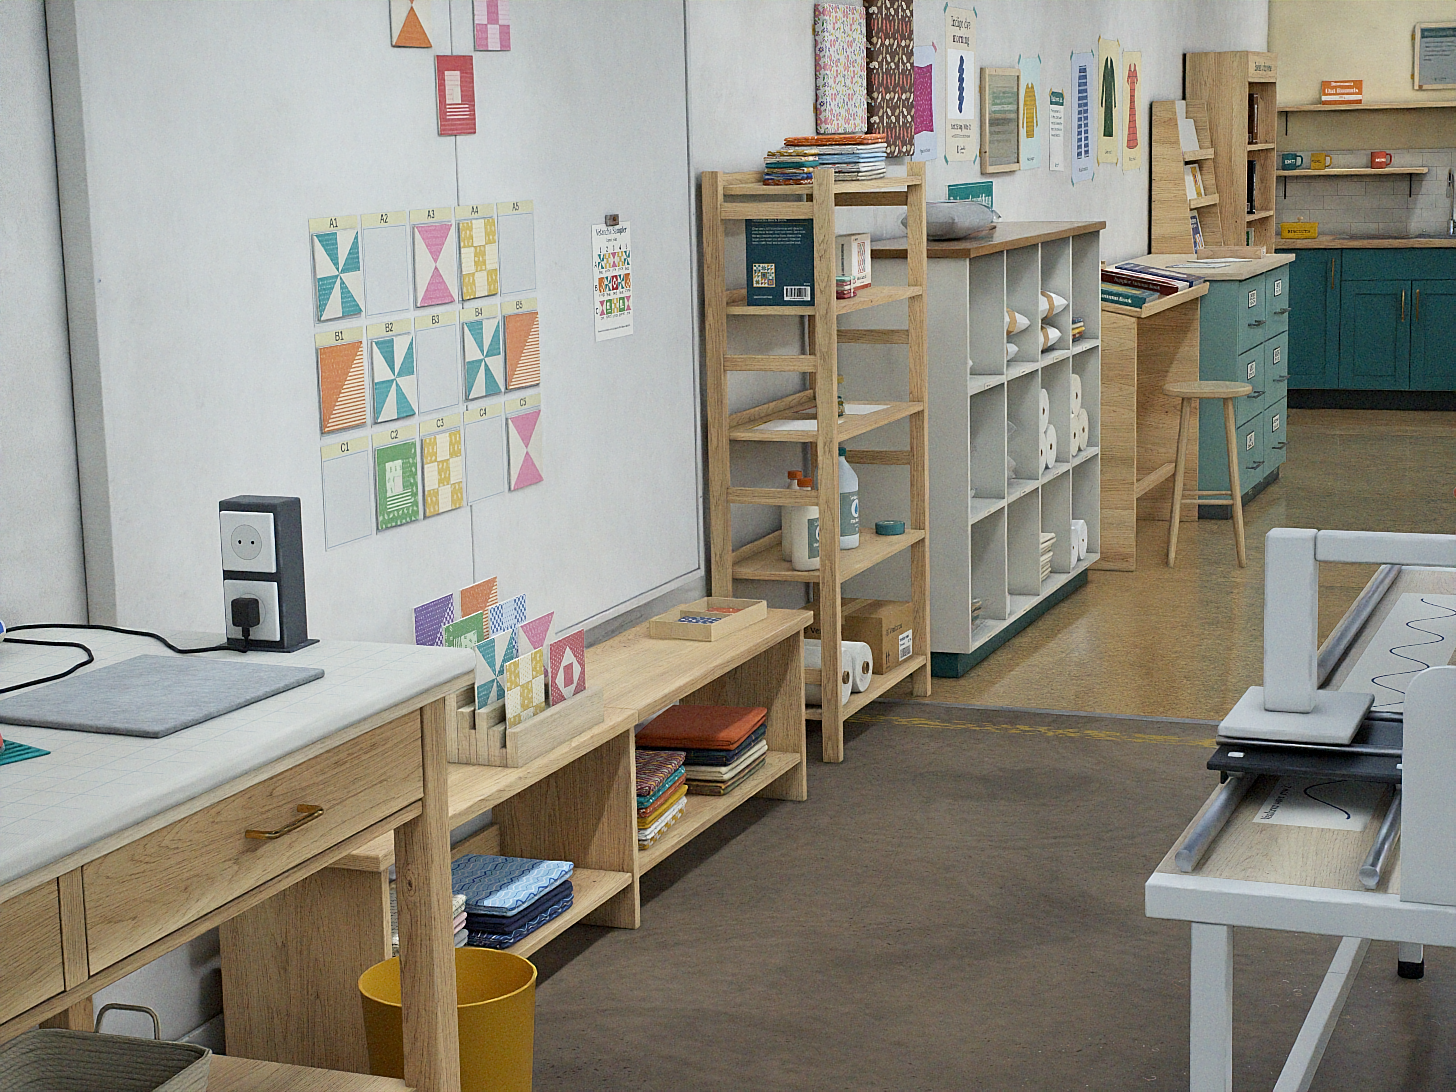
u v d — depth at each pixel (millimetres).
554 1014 4598
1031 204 9263
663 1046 4425
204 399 4150
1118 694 7008
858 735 6613
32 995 2668
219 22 4149
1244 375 9980
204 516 4164
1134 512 8836
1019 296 7808
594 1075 4299
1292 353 13471
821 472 6220
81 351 3880
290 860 3143
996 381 7362
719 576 6372
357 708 3194
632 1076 4290
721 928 5062
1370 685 3658
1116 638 7753
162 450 4044
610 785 5034
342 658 3447
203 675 3305
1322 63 13733
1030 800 5949
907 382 7142
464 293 4977
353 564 4627
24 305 3785
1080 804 5905
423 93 4804
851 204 6884
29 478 3812
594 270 5562
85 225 3839
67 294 3872
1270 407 10595
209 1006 4335
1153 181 11110
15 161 3752
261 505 3477
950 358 7082
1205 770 6183
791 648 5933
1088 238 8516
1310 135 13819
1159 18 11190
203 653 3503
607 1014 4591
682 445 6083
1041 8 9277
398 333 4748
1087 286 8544
